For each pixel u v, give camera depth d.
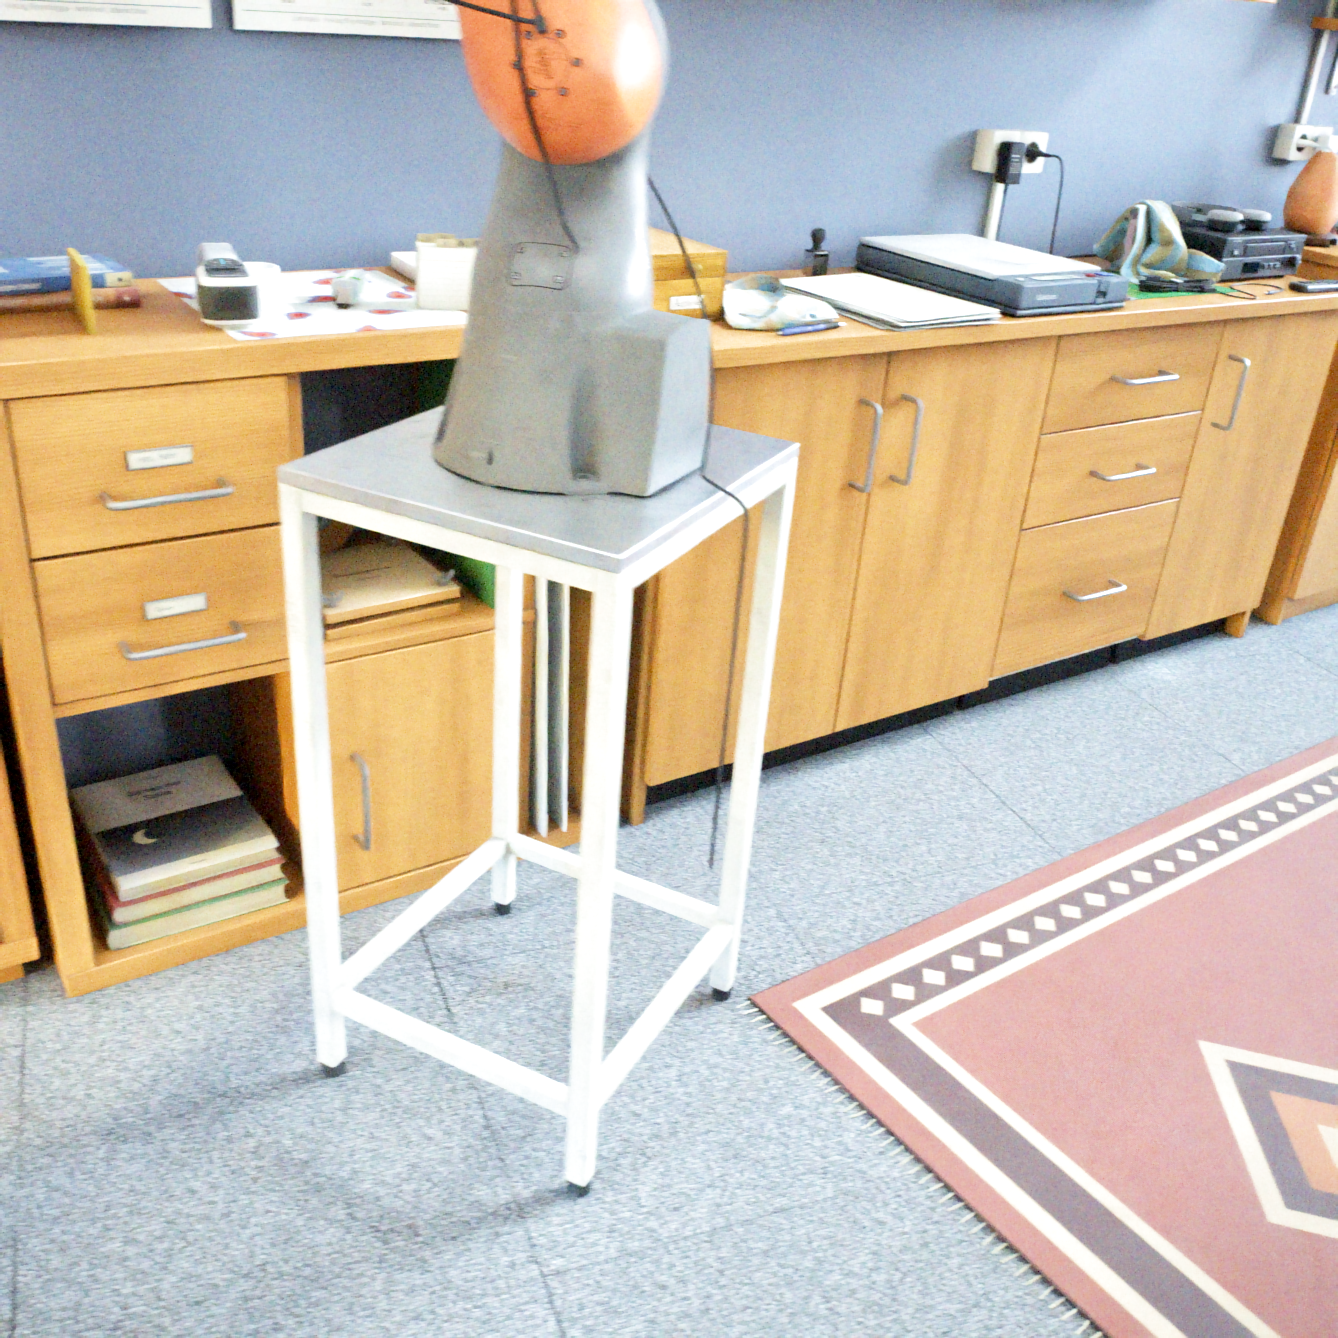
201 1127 1.477
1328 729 2.536
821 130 2.192
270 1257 1.334
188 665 1.548
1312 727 2.539
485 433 1.204
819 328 1.850
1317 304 2.453
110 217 1.649
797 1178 1.475
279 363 1.453
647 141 1.209
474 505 1.163
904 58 2.223
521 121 1.061
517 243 1.167
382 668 1.700
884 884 1.985
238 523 1.509
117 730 1.946
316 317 1.551
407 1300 1.302
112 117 1.603
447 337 1.552
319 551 1.906
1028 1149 1.527
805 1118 1.556
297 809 1.800
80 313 1.451
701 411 1.261
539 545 1.114
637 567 1.118
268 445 1.490
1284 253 2.561
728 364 1.746
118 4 1.537
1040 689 2.602
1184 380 2.354
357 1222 1.380
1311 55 2.812
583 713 1.954
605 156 1.181
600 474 1.206
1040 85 2.418
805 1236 1.405
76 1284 1.288
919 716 2.433
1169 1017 1.750
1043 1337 1.313
